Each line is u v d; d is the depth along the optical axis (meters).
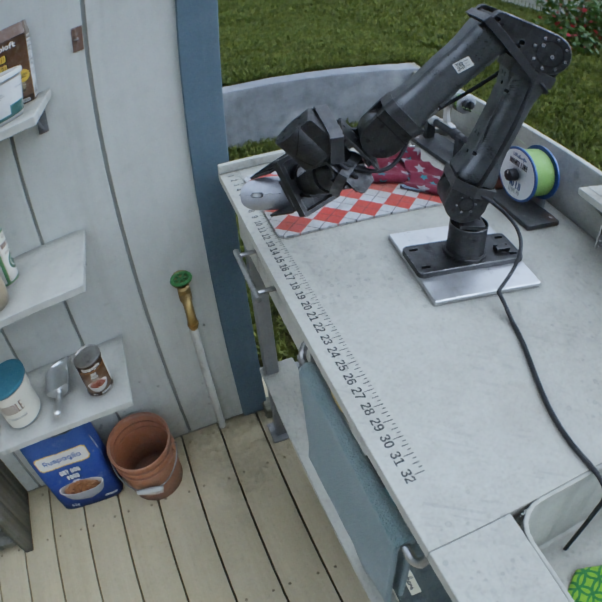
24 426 1.042
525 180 0.860
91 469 1.345
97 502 1.464
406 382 0.649
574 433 0.610
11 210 0.848
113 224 1.030
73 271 0.881
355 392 0.635
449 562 0.501
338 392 0.634
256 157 1.016
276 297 0.915
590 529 0.701
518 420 0.619
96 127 0.839
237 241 1.227
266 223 0.873
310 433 0.813
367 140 0.621
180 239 1.158
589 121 3.502
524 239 0.879
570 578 0.652
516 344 0.703
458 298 0.748
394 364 0.667
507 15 0.471
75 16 0.617
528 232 0.896
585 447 0.598
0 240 0.780
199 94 0.895
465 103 0.944
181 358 1.429
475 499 0.549
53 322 1.114
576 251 0.869
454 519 0.533
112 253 1.082
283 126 3.510
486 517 0.535
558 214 0.953
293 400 1.398
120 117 0.852
